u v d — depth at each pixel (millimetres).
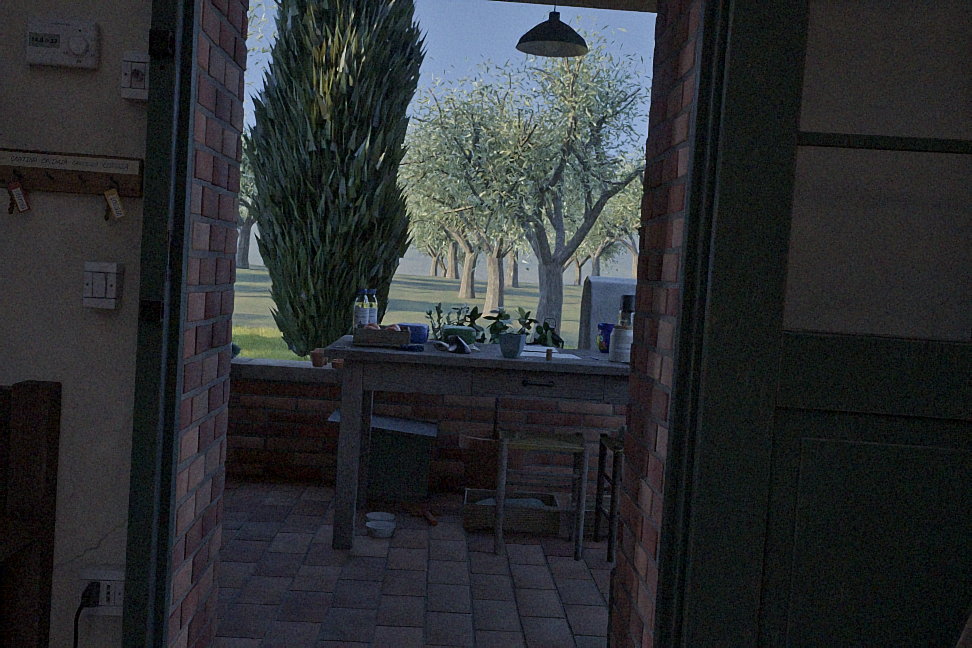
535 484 4206
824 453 1785
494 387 3874
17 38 1851
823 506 1789
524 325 5006
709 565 1801
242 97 2286
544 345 4759
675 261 1969
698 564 1802
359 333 3994
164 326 1809
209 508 2226
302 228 9076
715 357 1783
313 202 9154
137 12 1857
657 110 2238
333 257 9092
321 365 5089
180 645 2031
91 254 1877
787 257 1783
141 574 1826
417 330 4351
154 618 1873
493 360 3824
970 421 1774
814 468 1787
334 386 5080
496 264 19997
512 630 3120
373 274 9276
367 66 9031
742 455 1788
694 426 1852
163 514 1870
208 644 2297
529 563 3849
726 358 1782
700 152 1874
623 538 2323
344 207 9015
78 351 1885
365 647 2904
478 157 11730
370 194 9064
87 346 1886
